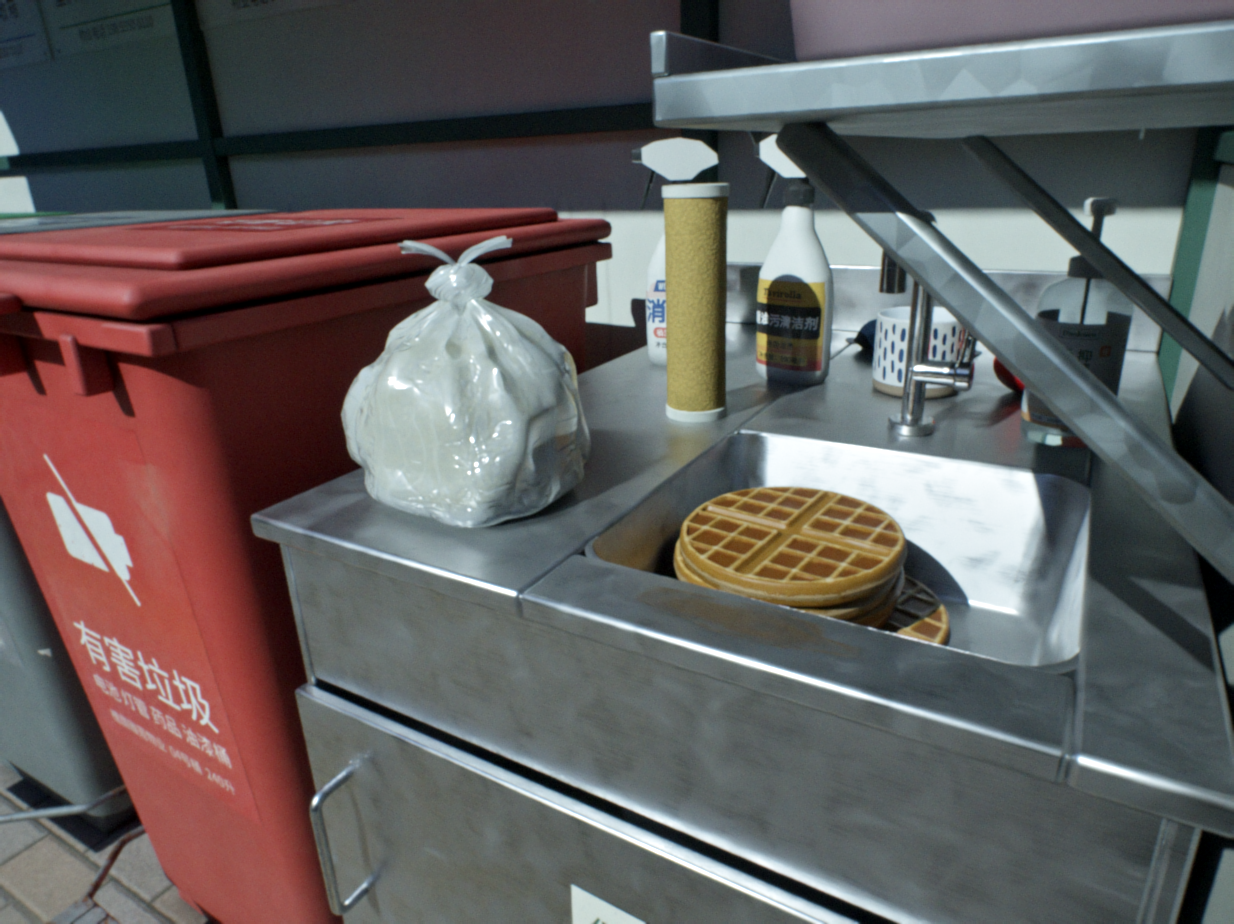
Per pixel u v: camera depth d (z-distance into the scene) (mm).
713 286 776
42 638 1203
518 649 542
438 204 1616
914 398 752
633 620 469
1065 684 398
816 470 764
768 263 926
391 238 862
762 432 785
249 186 1893
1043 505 667
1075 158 1044
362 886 729
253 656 804
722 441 768
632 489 657
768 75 217
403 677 623
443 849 643
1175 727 366
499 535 584
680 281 776
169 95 1938
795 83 214
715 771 485
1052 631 603
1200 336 532
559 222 1095
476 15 1434
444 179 1588
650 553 652
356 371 823
